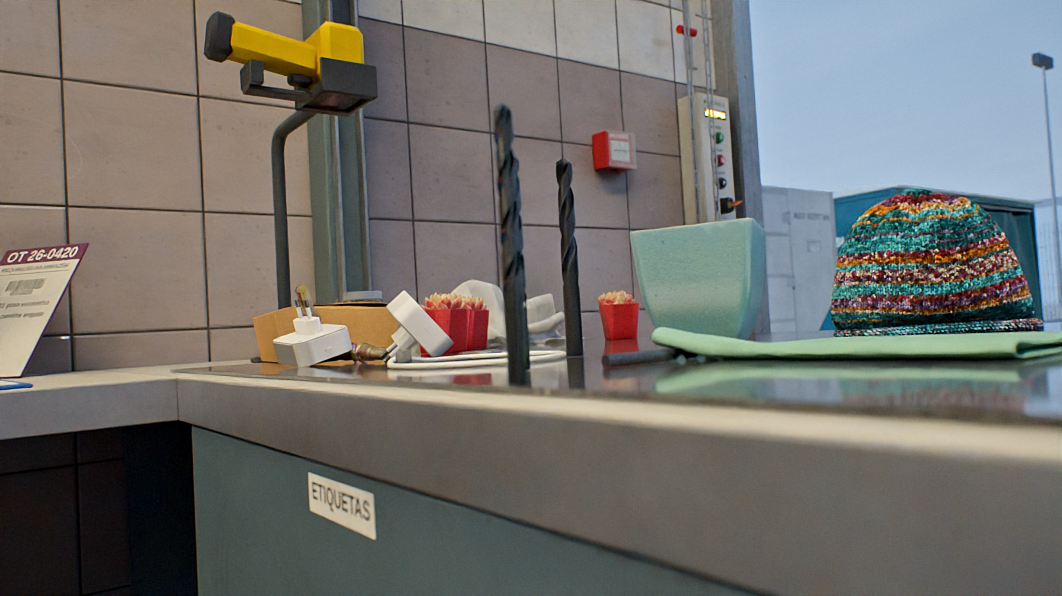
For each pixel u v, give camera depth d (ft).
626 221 6.206
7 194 3.751
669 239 1.780
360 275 4.516
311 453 1.409
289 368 2.196
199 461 2.189
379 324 2.866
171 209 4.186
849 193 18.721
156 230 4.135
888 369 0.953
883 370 0.943
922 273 1.883
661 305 1.802
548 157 5.767
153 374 2.729
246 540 1.824
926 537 0.498
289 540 1.572
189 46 4.293
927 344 1.064
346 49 2.889
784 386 0.809
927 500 0.497
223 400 1.898
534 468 0.846
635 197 6.282
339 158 4.406
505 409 0.893
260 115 4.504
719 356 1.354
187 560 3.769
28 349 3.296
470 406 0.955
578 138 5.955
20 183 3.785
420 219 5.090
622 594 0.759
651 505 0.700
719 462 0.635
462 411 0.968
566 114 5.898
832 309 2.033
